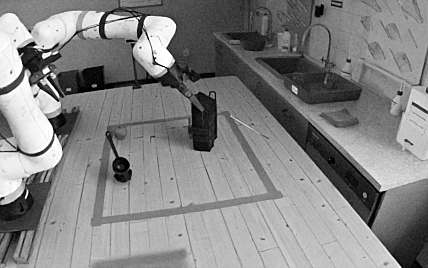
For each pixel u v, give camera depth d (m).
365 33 1.830
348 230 0.890
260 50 2.685
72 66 3.904
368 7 1.742
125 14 3.775
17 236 0.795
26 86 0.584
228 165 1.192
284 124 1.871
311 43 2.546
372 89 1.866
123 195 1.014
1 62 0.474
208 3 4.026
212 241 0.854
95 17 1.027
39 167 0.790
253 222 0.926
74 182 1.060
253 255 0.812
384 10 1.584
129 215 0.930
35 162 0.765
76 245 0.799
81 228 0.862
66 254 0.764
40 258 0.736
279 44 2.741
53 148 0.787
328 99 1.641
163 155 1.243
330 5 2.154
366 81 1.914
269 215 0.953
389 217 1.153
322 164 1.475
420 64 1.406
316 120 1.459
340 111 1.509
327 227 0.905
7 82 0.514
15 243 0.769
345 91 1.645
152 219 0.922
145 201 0.994
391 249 1.331
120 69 4.160
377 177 1.059
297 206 0.991
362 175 1.170
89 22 1.024
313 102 1.620
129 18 1.035
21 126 0.637
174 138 1.367
